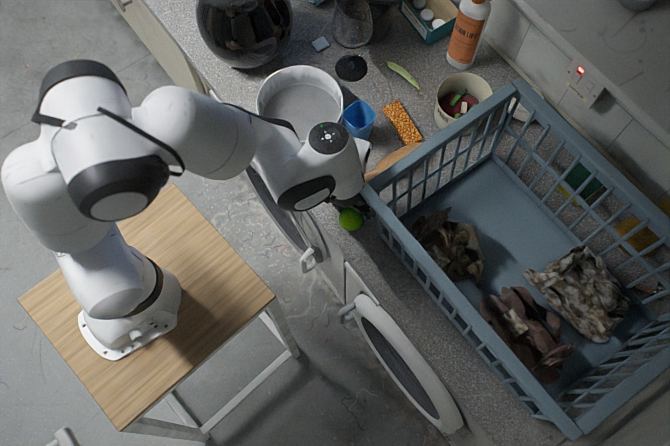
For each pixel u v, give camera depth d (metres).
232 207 2.438
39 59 2.680
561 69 1.424
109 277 1.046
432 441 2.134
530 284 1.368
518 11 1.432
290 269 2.347
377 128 1.511
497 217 1.421
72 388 2.227
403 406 2.173
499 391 1.300
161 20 1.629
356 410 2.172
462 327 1.311
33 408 2.209
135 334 1.341
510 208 1.428
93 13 2.752
